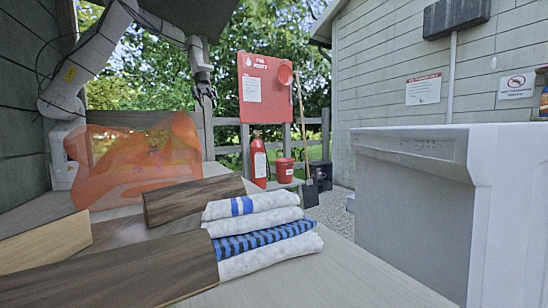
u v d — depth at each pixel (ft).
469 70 5.270
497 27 4.776
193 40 3.084
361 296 0.702
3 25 1.830
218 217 1.034
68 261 0.495
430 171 1.761
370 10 7.592
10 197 1.750
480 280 1.488
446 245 1.665
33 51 2.230
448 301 0.671
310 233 1.005
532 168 1.406
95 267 0.467
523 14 4.423
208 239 0.585
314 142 10.092
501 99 4.791
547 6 4.143
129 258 0.500
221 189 1.652
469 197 1.459
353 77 8.487
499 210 1.434
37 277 0.435
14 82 1.909
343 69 8.941
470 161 1.375
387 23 7.065
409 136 1.934
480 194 1.417
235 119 7.759
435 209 1.766
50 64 2.549
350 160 9.024
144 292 0.429
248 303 0.690
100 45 2.201
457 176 1.499
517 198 1.427
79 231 1.027
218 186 1.654
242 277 0.812
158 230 1.223
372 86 7.752
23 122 1.979
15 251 0.798
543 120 4.069
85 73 2.185
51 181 2.367
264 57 6.434
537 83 4.328
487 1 4.636
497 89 4.853
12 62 1.957
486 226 1.443
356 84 8.381
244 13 11.521
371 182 2.876
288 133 7.245
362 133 2.906
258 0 11.323
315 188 7.427
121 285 0.428
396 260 2.349
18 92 1.950
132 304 0.410
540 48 4.260
